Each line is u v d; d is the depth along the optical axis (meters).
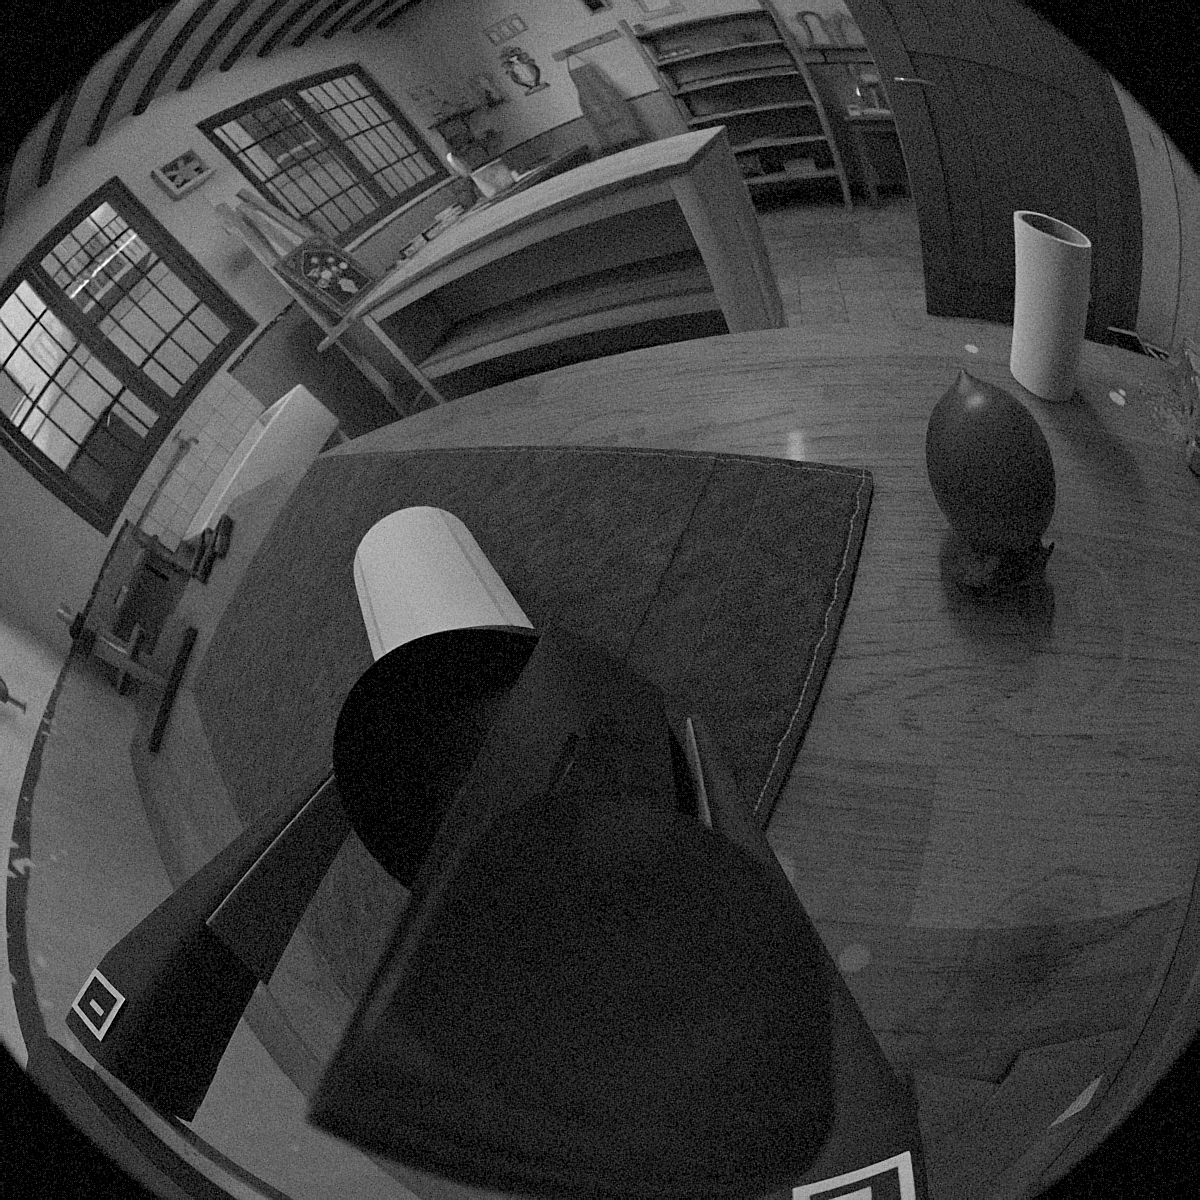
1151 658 0.092
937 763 0.134
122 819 0.377
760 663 0.181
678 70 1.538
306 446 1.345
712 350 0.298
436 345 1.546
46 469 0.728
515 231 0.916
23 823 0.162
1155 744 0.079
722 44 1.196
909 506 0.183
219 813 0.324
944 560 0.165
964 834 0.117
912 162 0.773
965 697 0.139
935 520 0.174
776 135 1.763
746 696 0.178
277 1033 0.183
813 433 0.227
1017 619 0.138
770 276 1.245
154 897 0.280
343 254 1.397
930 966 0.099
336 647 0.324
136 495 1.095
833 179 2.002
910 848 0.125
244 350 1.391
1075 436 0.146
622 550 0.241
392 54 1.265
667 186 0.711
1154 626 0.095
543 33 1.331
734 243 0.921
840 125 1.571
